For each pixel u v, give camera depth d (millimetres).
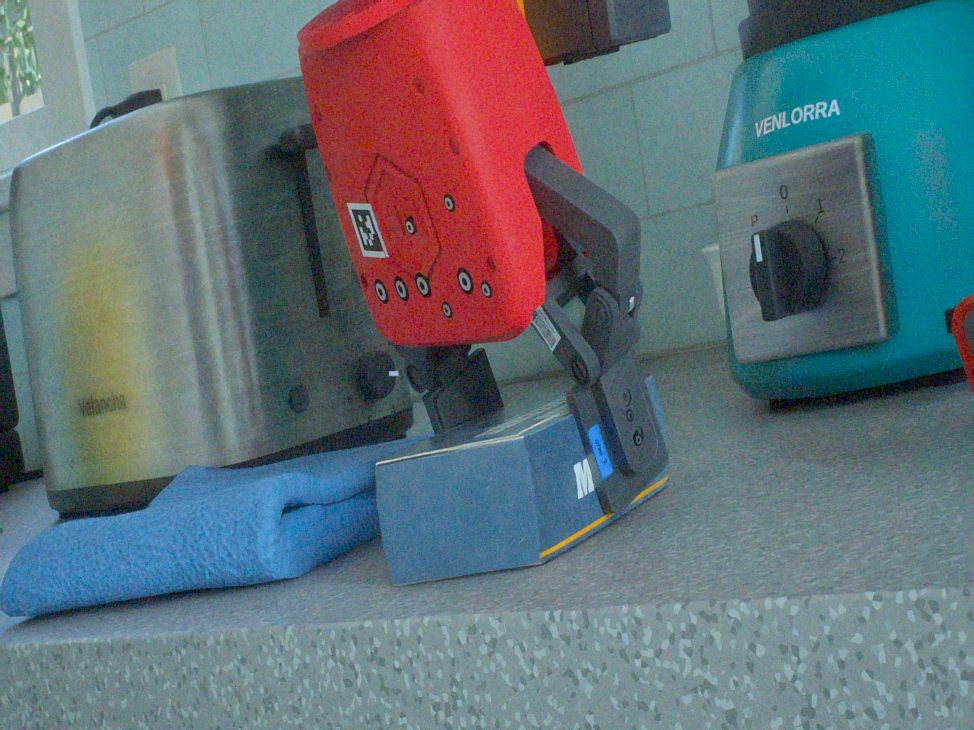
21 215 1156
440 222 609
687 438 802
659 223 1232
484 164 589
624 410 616
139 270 1053
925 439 643
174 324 1037
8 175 1700
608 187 1257
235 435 1026
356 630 575
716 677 480
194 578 703
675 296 1231
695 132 1202
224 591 708
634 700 500
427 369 685
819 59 768
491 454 591
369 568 673
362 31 593
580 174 596
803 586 469
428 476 605
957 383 760
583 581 547
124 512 1125
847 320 747
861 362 753
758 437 750
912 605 437
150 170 1037
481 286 606
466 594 574
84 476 1133
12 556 1039
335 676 585
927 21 760
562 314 609
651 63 1219
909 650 439
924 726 439
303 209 1055
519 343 1333
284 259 1044
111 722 675
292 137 1031
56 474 1164
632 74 1231
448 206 601
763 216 768
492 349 1353
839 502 568
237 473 861
